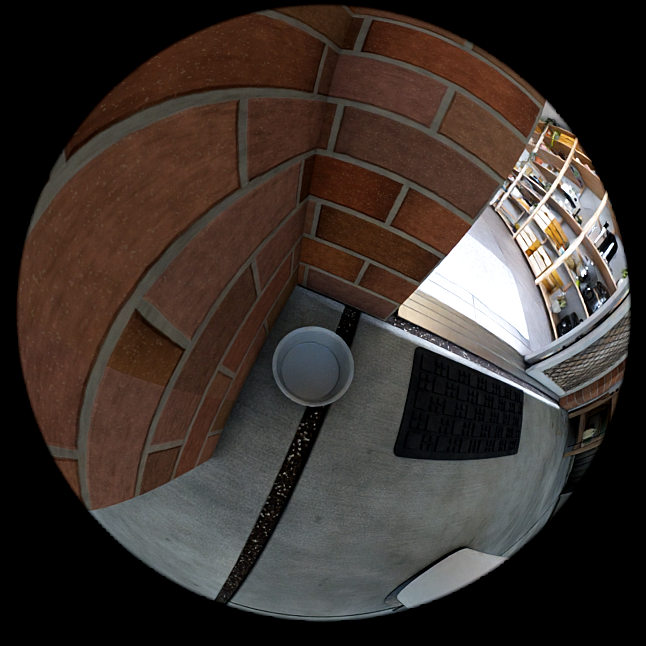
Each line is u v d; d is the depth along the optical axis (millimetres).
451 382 450
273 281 316
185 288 118
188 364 151
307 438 353
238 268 187
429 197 213
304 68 68
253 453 305
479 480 299
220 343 208
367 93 118
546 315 891
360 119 155
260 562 138
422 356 469
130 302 70
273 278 310
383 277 382
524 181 1135
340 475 309
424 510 262
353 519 252
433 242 270
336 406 384
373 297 446
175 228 85
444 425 387
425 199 219
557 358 347
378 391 414
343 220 306
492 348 546
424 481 310
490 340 561
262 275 259
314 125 161
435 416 397
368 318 502
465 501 263
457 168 158
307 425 367
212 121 58
